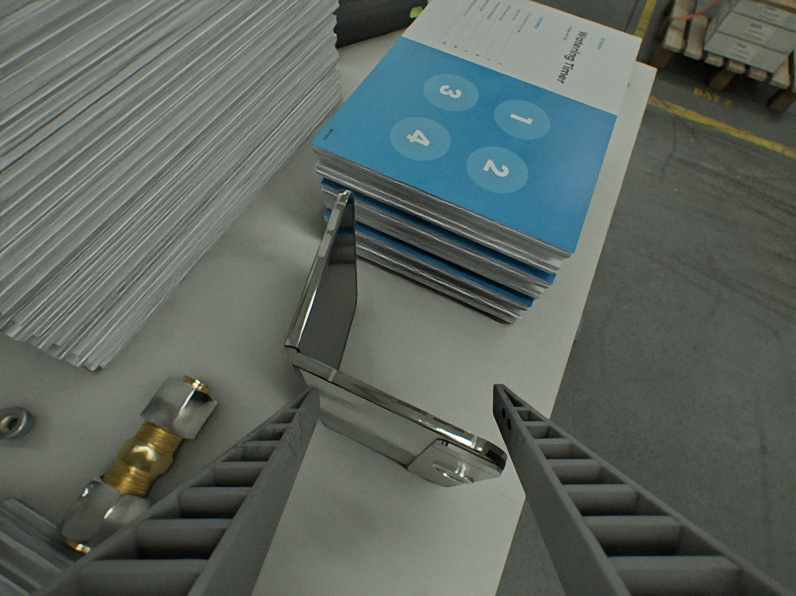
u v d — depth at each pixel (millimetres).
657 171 1655
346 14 393
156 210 232
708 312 1362
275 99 289
